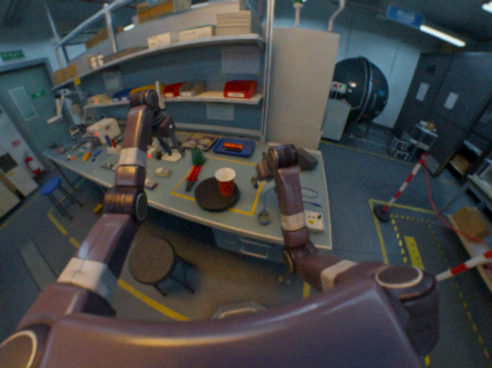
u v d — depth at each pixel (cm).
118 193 30.1
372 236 134.0
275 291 103.5
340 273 21.7
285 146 42.3
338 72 244.8
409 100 286.2
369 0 190.2
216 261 122.1
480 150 166.1
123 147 35.0
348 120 291.0
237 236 78.1
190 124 119.7
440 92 183.5
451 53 139.3
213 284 107.1
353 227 144.5
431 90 207.1
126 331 6.6
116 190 30.6
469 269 79.4
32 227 113.0
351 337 6.5
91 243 19.5
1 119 106.6
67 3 129.7
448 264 91.1
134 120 36.1
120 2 61.4
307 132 111.3
